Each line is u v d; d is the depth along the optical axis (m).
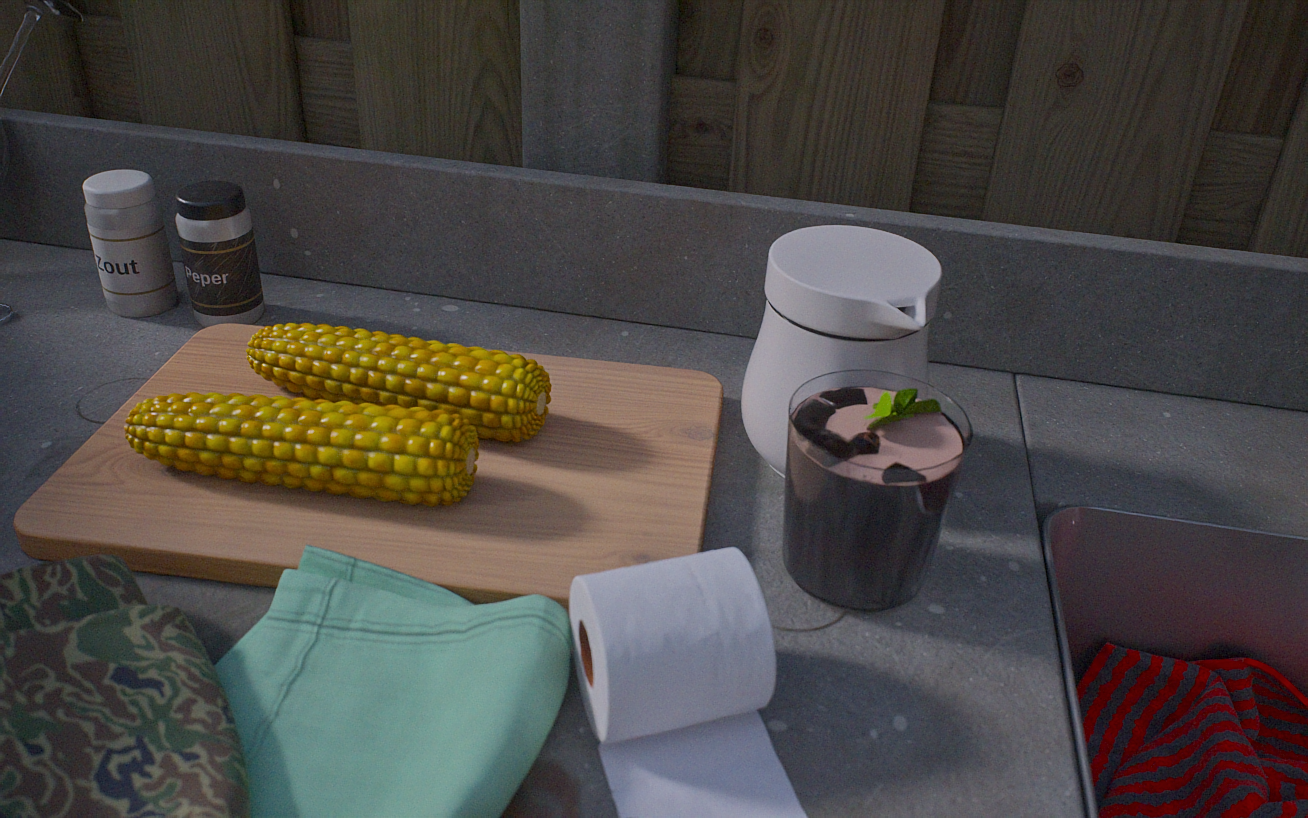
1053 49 0.712
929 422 0.534
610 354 0.744
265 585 0.533
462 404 0.597
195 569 0.533
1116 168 0.742
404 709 0.463
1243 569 0.624
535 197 0.748
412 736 0.450
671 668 0.436
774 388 0.596
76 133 0.790
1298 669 0.651
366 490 0.551
